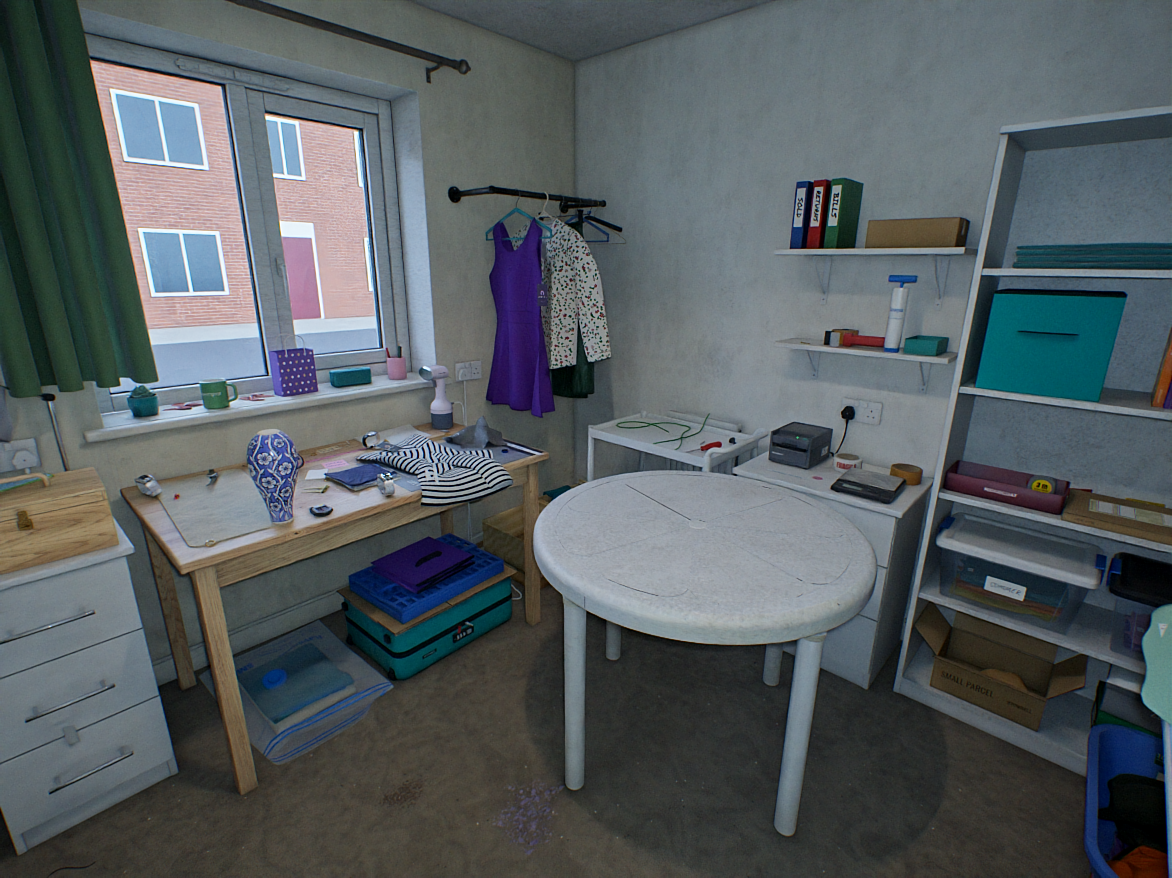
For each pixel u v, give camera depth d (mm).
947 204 1932
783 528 1648
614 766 1723
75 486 1430
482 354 2791
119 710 1529
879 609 1937
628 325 2957
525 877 1408
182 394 2100
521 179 2753
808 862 1450
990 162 1833
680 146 2554
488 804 1598
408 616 2023
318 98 2232
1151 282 1623
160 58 1870
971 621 2064
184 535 1497
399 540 2658
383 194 2513
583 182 2967
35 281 1494
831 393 2324
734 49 2307
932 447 2114
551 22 2381
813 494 2001
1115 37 1593
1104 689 1765
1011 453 1929
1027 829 1541
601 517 1708
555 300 2536
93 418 1764
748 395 2577
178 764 1715
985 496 1767
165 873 1409
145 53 1841
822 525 1669
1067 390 1569
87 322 1583
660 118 2593
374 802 1600
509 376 2651
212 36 1789
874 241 1893
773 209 2332
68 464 1668
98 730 1503
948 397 2046
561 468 3375
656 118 2607
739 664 2170
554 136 2847
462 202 2546
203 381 2038
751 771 1710
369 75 2152
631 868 1432
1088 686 1916
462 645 2230
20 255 1566
